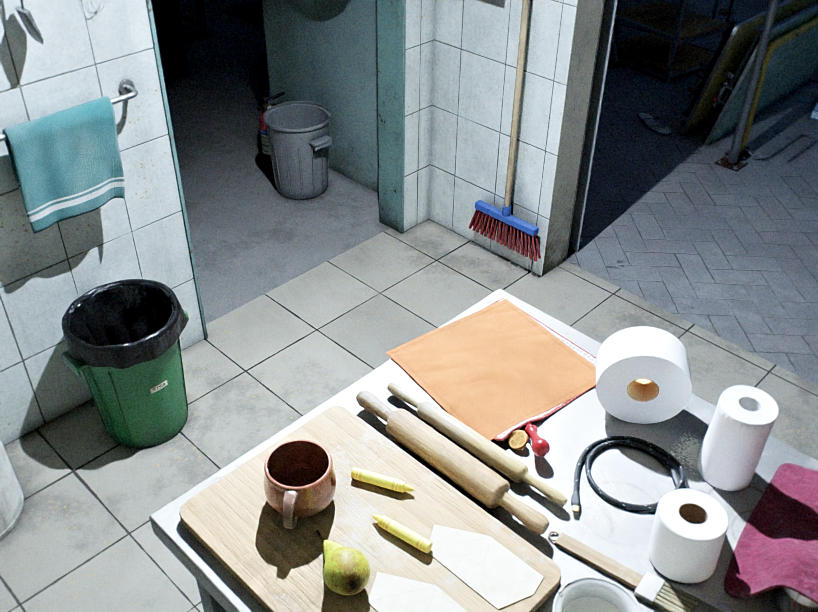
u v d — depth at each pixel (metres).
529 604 1.011
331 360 2.702
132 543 2.122
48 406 2.439
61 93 2.054
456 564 1.054
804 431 2.461
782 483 1.183
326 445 1.219
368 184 3.604
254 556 1.063
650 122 4.153
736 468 1.149
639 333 1.246
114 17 2.068
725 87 3.862
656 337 1.236
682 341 2.795
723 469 1.158
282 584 1.030
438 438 1.195
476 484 1.137
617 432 1.269
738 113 4.015
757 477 1.198
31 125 1.959
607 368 1.232
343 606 1.006
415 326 2.848
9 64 1.931
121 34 2.101
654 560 1.067
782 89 4.347
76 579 2.034
